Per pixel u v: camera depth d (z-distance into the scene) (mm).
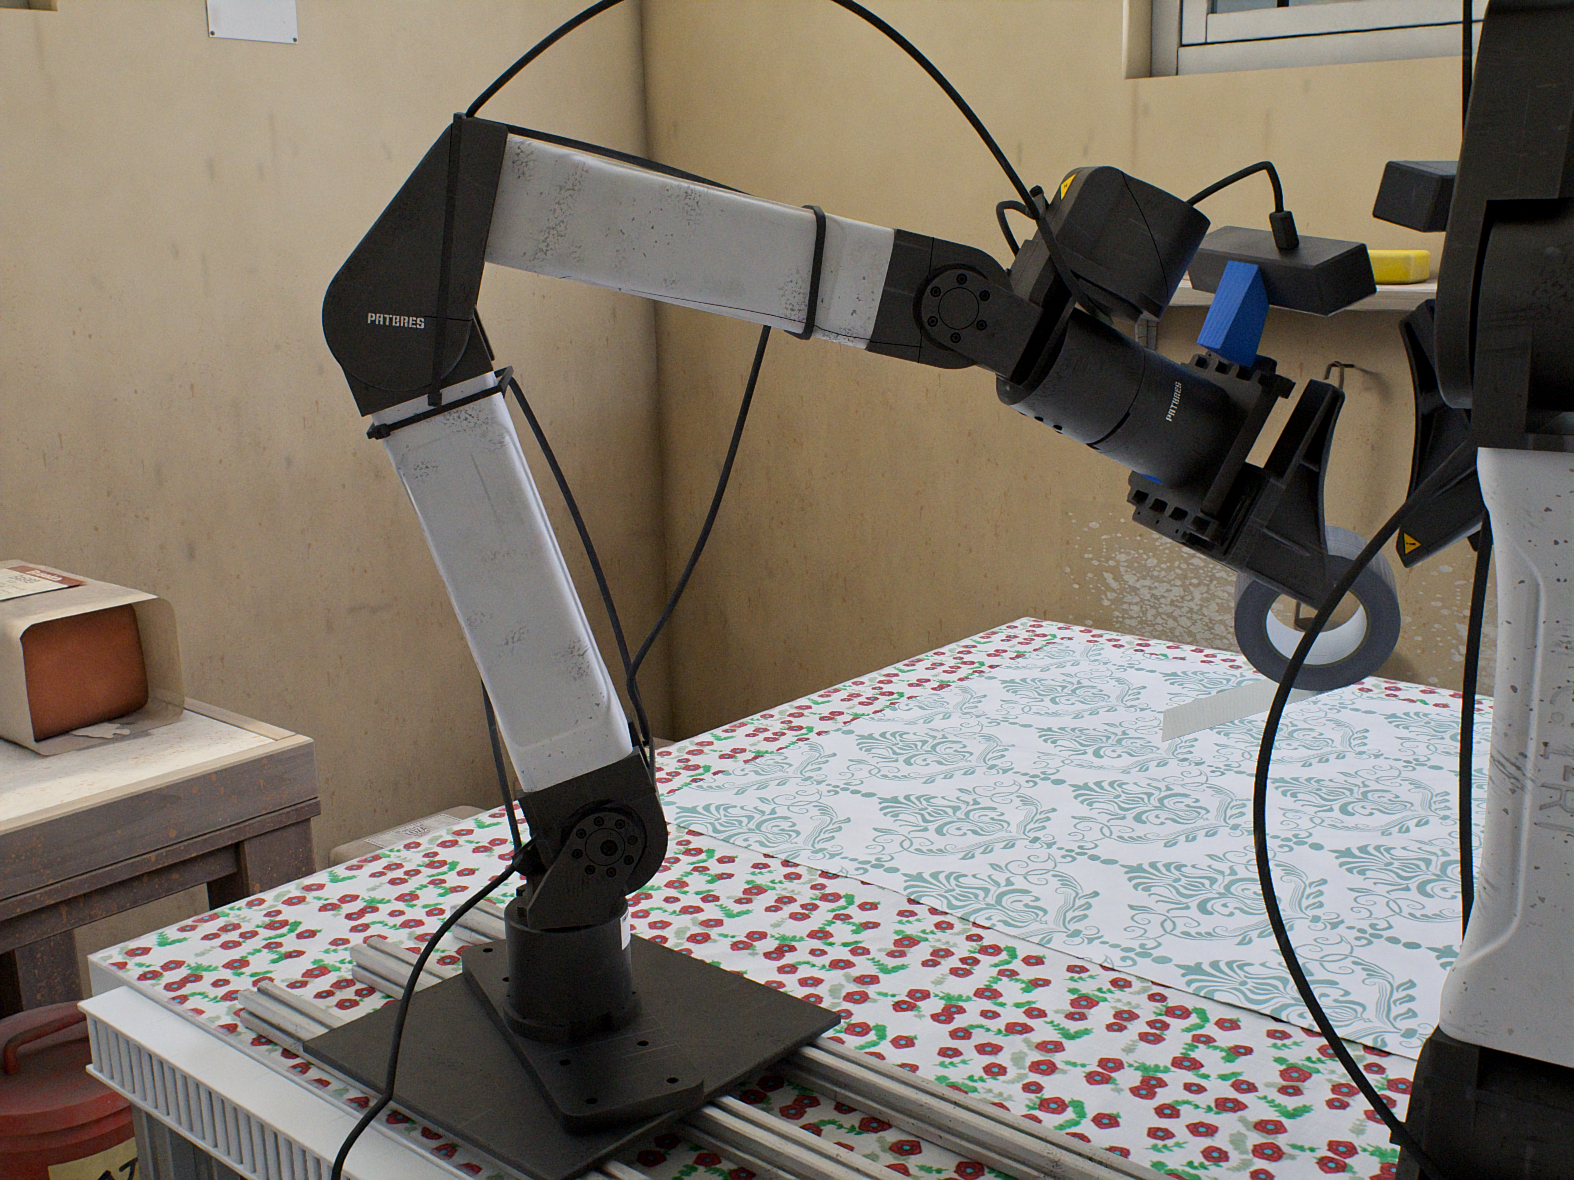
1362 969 967
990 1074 867
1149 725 1407
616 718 810
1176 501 852
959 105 752
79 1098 1833
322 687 2765
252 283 2571
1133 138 2484
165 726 1944
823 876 1121
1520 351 480
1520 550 495
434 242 730
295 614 2708
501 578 789
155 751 1857
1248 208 2388
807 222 772
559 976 832
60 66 2310
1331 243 809
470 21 2805
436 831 1220
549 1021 839
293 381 2648
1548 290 473
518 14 2877
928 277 781
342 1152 762
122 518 2466
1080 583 2697
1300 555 860
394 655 2865
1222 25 2449
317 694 2760
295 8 2561
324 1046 861
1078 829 1187
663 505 3298
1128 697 1484
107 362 2417
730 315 791
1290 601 2463
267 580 2661
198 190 2485
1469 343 488
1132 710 1448
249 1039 925
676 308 3169
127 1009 970
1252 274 834
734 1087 861
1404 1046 881
